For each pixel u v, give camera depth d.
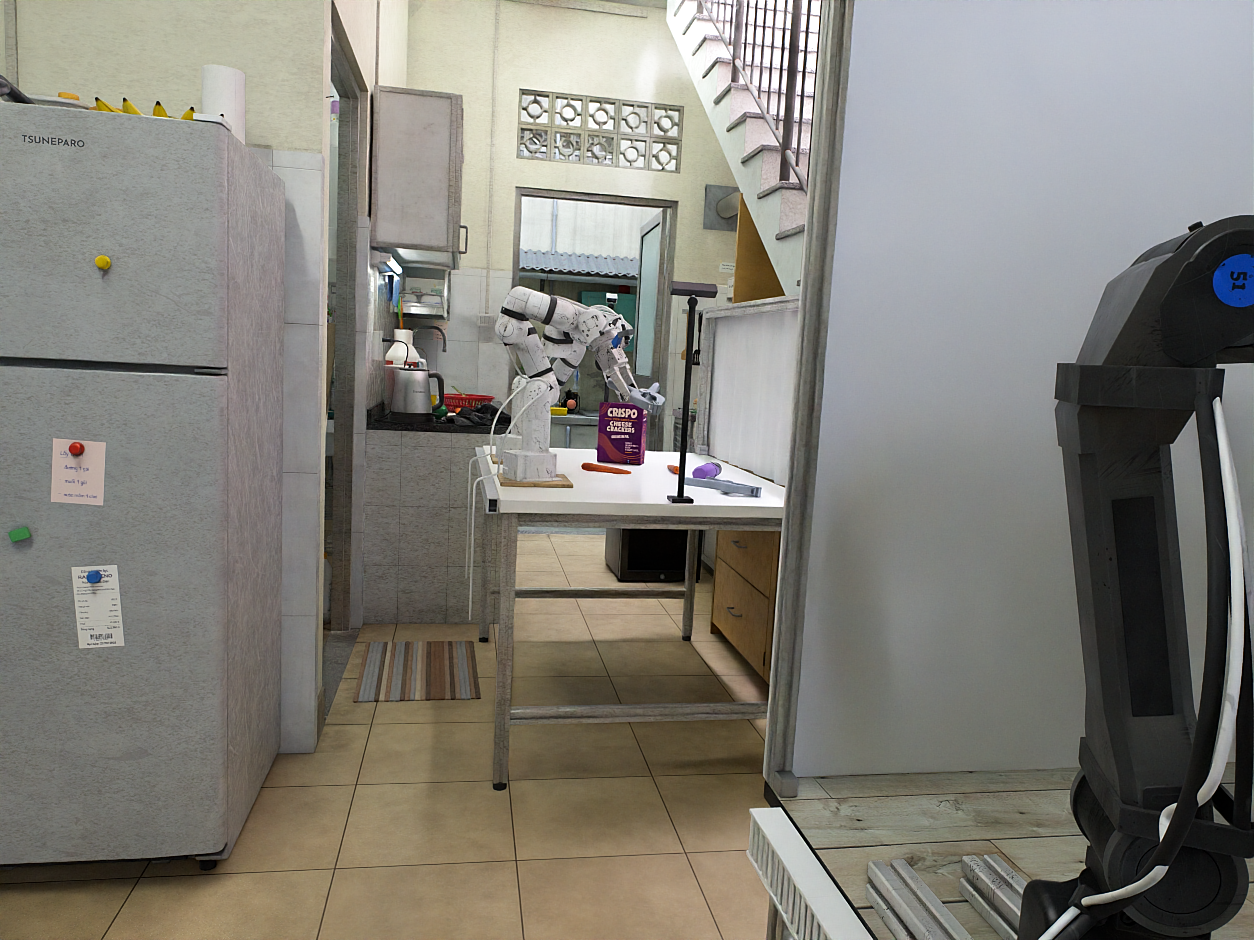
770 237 3.356
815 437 0.823
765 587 3.260
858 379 0.845
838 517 0.859
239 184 1.886
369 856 2.087
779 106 3.448
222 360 1.805
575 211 8.077
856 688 0.887
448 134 3.635
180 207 1.740
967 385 0.866
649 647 3.707
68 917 1.813
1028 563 0.904
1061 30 0.837
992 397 0.873
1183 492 0.926
